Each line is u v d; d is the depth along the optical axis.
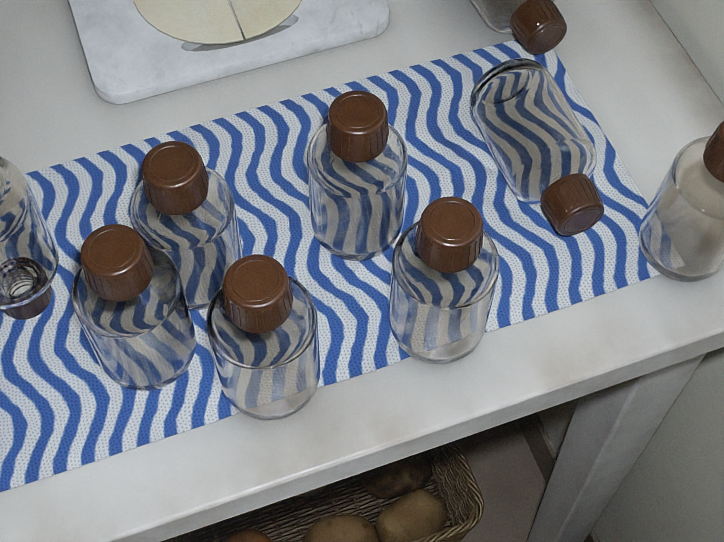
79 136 0.678
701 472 0.917
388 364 0.593
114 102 0.690
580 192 0.601
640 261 0.629
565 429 1.234
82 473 0.559
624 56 0.717
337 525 1.260
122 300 0.509
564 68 0.709
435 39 0.723
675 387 0.786
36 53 0.715
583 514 1.029
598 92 0.700
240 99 0.694
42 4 0.739
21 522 0.545
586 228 0.620
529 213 0.647
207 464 0.562
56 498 0.552
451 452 1.259
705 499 0.925
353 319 0.608
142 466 0.561
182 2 0.723
